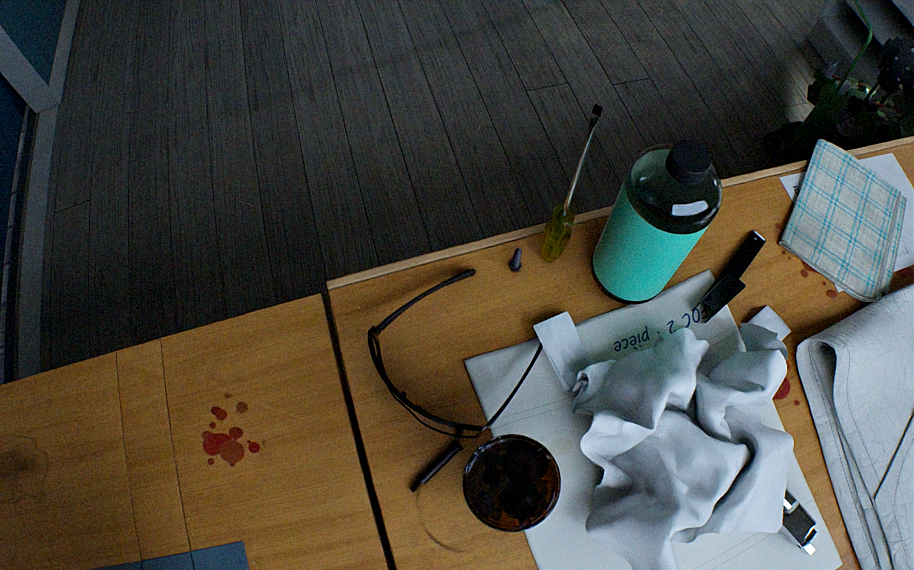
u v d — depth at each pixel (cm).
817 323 58.6
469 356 57.7
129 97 176.5
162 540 50.5
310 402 56.1
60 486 52.1
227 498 52.3
